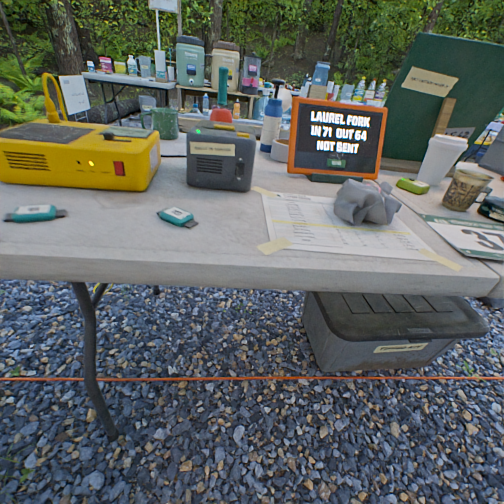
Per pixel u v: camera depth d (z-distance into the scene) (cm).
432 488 77.4
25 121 351.4
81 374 92.1
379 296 97.4
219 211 45.6
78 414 82.4
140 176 46.6
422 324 88.3
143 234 37.1
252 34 1748.9
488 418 96.0
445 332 86.0
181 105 317.5
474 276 38.2
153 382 93.0
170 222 40.1
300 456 79.8
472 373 111.8
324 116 63.1
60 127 51.0
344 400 95.2
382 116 65.3
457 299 101.0
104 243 34.3
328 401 93.8
